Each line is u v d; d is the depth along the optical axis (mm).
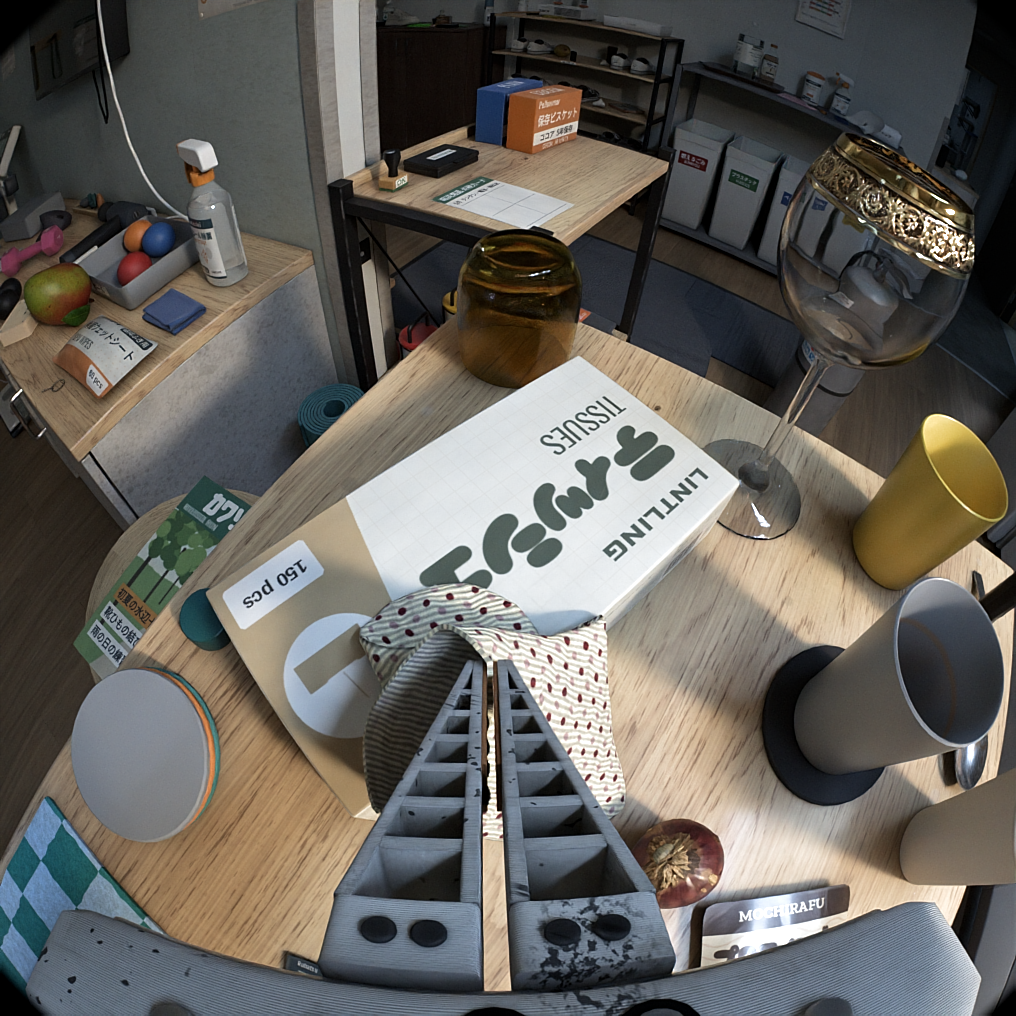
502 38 2154
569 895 71
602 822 74
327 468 313
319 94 490
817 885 194
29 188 1127
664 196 838
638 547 238
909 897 182
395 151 587
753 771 231
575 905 56
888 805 215
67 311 583
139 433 590
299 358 820
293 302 741
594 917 54
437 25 1958
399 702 168
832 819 214
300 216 676
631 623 272
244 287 661
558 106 695
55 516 1322
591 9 1764
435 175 650
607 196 651
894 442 1725
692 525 246
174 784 193
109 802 180
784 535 307
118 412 543
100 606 511
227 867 188
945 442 258
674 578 288
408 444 326
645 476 259
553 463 260
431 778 90
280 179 634
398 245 2156
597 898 57
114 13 391
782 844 209
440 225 579
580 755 193
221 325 638
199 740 207
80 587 1207
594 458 263
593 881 70
